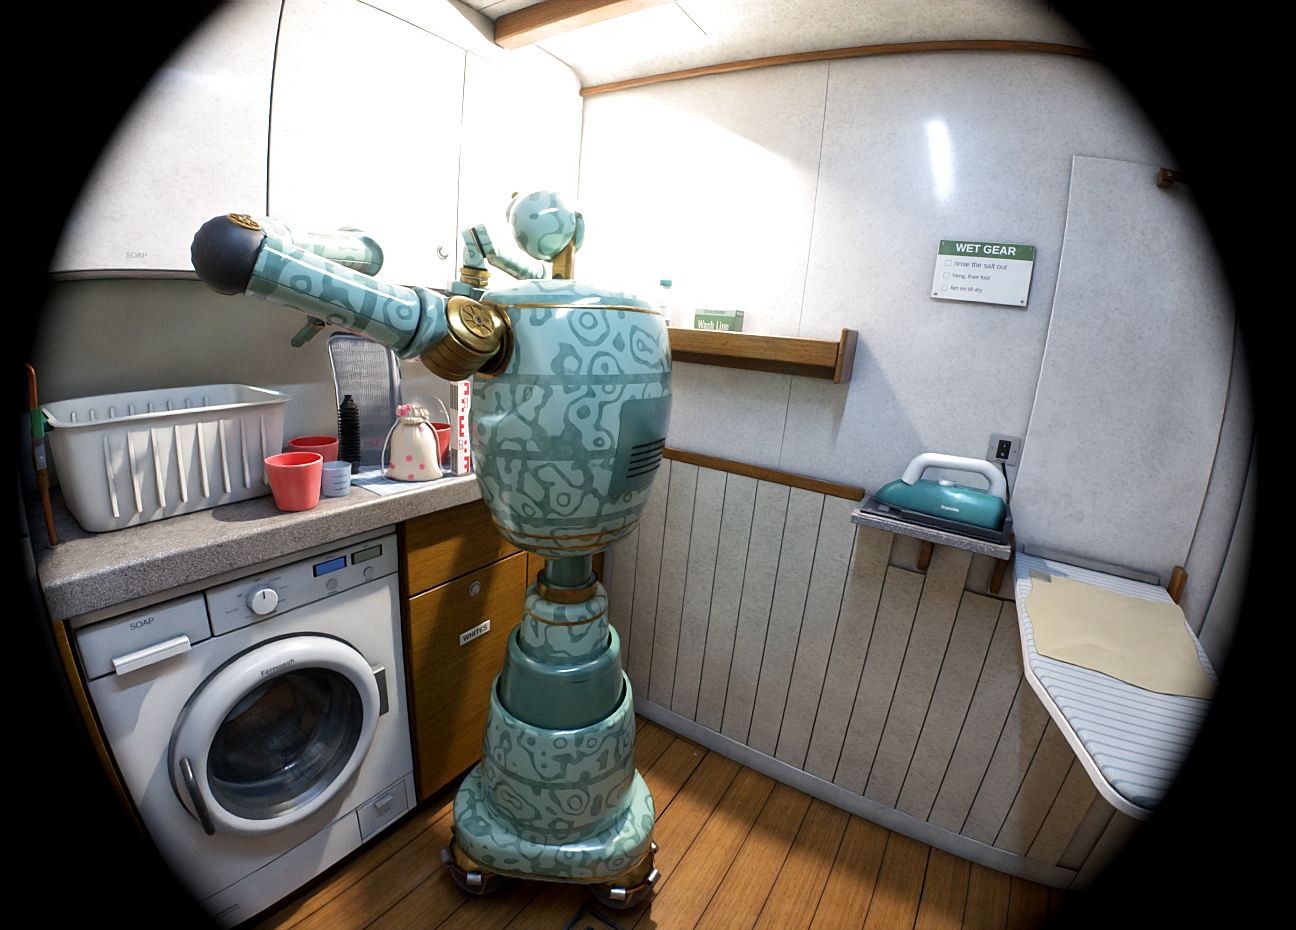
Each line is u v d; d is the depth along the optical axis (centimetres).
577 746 103.7
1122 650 75.1
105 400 95.9
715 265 145.8
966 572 123.6
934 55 108.1
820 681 148.4
